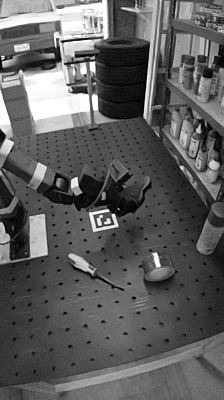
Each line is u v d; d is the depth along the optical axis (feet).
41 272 2.612
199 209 3.190
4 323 2.218
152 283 2.510
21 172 2.018
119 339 2.132
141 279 2.544
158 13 4.645
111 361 1.998
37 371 1.959
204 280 2.508
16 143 4.395
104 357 2.023
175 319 2.243
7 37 14.223
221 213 2.267
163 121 6.341
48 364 1.973
